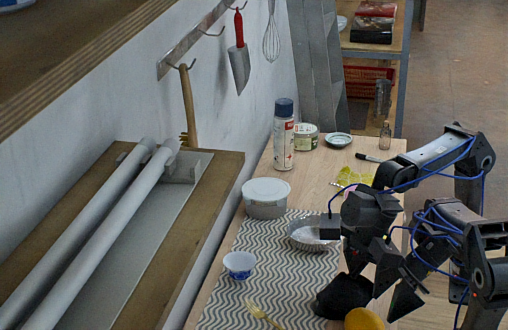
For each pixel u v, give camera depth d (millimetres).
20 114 359
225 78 1865
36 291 748
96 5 511
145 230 905
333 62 2952
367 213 1483
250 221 2028
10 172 850
